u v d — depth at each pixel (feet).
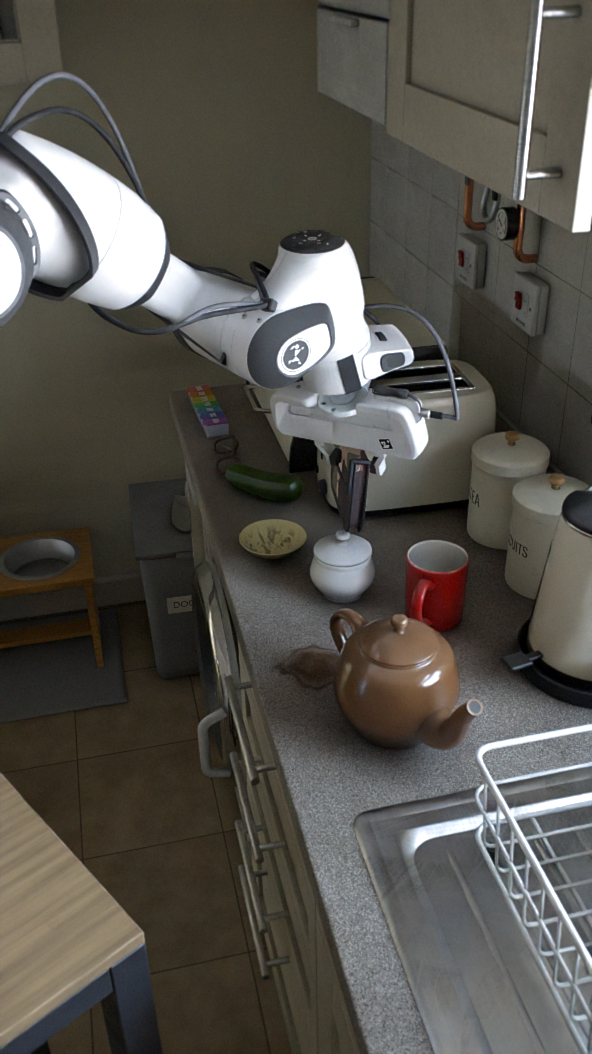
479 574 4.471
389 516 4.932
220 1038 5.677
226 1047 5.630
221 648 5.658
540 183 2.976
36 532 8.881
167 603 8.000
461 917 2.922
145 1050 3.217
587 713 3.662
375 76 4.456
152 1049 3.244
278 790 4.184
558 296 5.045
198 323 3.443
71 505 8.826
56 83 7.070
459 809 3.257
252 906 4.867
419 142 3.933
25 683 8.417
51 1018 2.820
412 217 7.110
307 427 3.972
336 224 8.086
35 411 8.294
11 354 7.998
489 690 3.782
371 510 4.875
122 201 2.681
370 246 8.218
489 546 4.657
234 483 5.131
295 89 7.475
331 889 3.000
